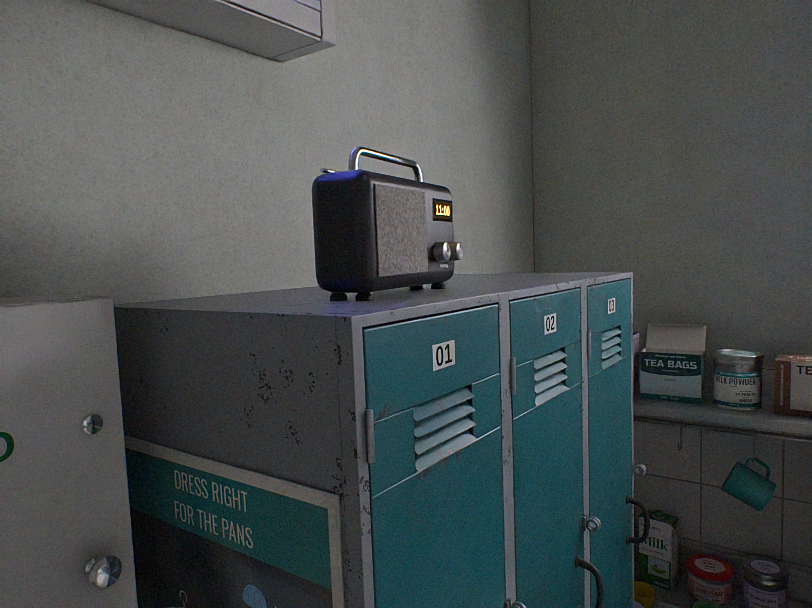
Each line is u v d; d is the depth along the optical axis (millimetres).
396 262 727
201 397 674
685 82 1635
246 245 997
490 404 747
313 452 574
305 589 592
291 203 1077
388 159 788
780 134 1518
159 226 868
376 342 559
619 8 1718
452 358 669
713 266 1636
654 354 1586
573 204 1850
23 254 724
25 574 582
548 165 1885
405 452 600
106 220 805
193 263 915
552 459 916
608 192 1784
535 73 1883
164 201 874
